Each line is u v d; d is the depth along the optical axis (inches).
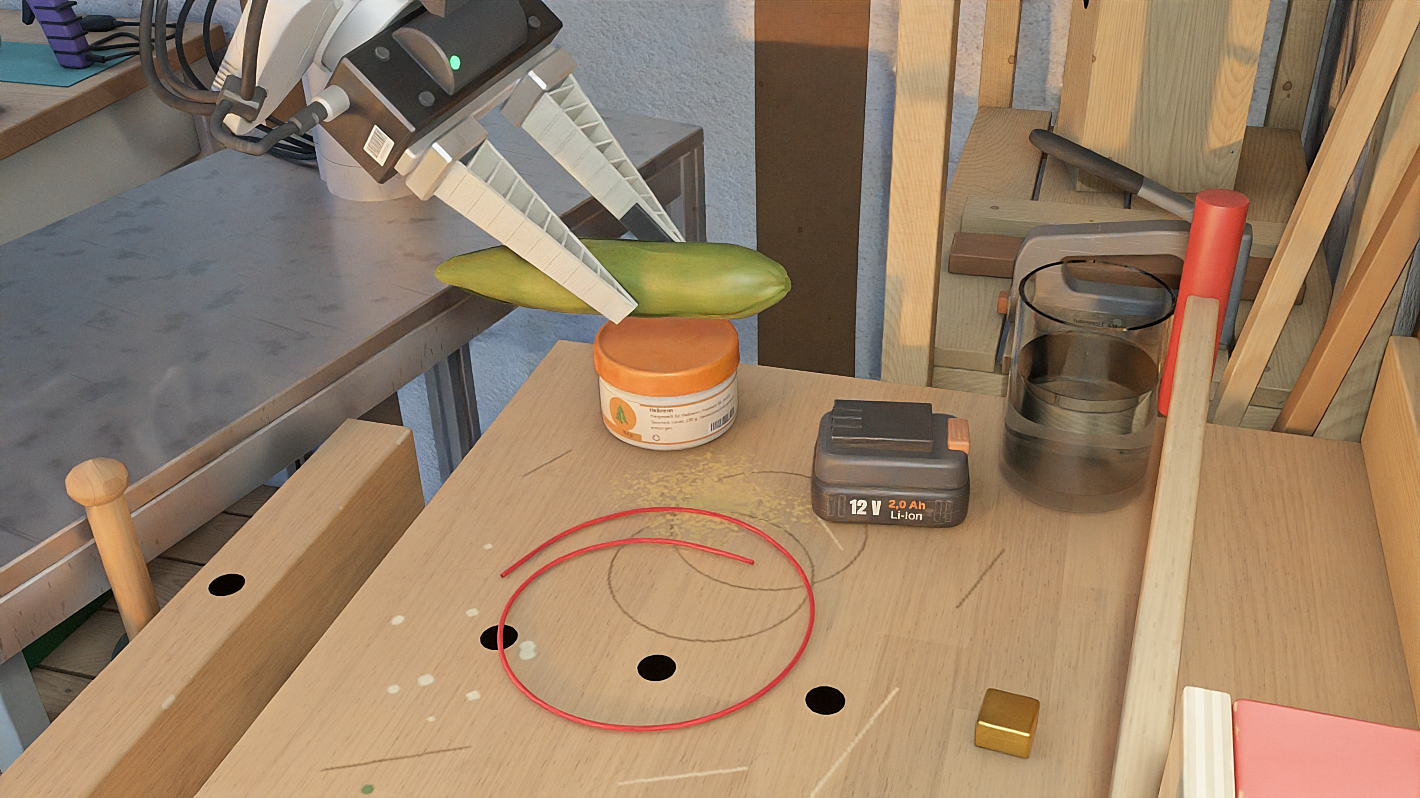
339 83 20.80
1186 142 46.64
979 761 23.66
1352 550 28.43
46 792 23.57
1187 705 9.02
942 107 33.50
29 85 59.90
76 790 23.59
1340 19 51.28
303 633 29.76
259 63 20.10
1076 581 27.79
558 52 23.13
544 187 43.50
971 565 28.31
